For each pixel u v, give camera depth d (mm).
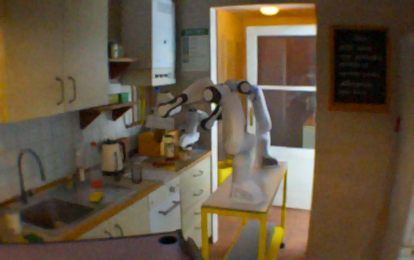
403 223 1559
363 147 2166
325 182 2291
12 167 1788
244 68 6203
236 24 5798
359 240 2256
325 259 2365
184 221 2660
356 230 2255
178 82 3108
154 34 2658
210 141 3087
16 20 1394
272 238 2854
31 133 1928
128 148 2940
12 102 1426
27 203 1761
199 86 2191
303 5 2681
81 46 1856
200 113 2728
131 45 2707
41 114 1610
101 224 1708
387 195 2146
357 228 2251
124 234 1905
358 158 2188
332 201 2291
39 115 1597
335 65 2143
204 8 2919
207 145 3103
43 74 1604
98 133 2554
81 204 1824
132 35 2691
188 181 2702
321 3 2118
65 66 1750
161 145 2835
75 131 2312
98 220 1654
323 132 2248
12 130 1783
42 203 1840
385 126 2093
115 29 2669
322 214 2329
